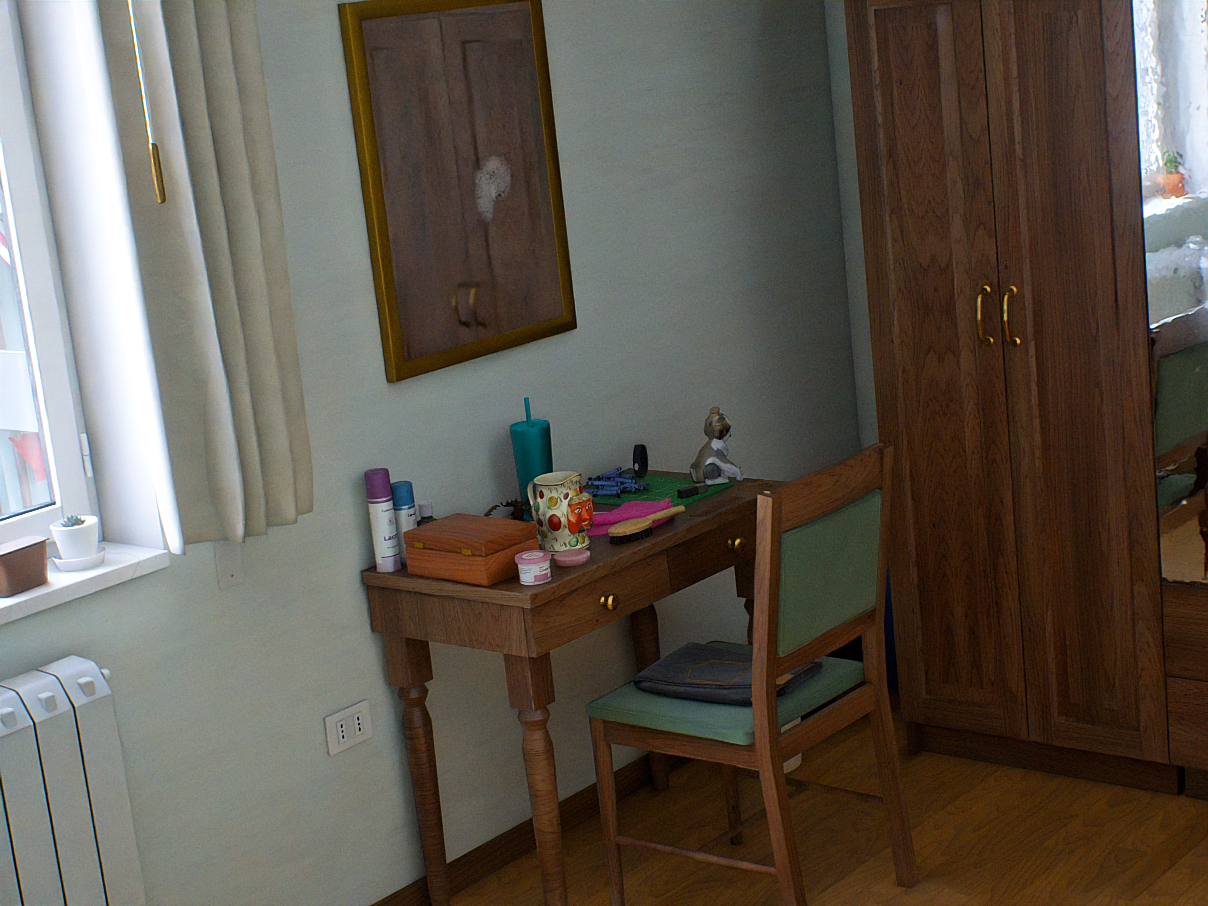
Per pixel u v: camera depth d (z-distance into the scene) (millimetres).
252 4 3671
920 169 4547
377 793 4280
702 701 4113
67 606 3675
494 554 3992
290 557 4063
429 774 4277
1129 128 4219
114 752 3624
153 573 3814
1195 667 4408
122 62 3559
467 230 4347
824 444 5436
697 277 4986
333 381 4120
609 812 4206
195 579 3888
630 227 4786
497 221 4414
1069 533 4525
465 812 4483
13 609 3575
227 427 3659
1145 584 4436
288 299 3793
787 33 5203
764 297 5196
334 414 4128
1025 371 4499
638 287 4820
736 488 4513
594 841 4655
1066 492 4506
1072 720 4632
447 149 4289
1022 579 4625
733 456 5138
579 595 4037
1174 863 4240
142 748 3818
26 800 3493
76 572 3731
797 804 4738
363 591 4216
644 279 4835
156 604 3823
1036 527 4572
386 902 4303
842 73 5331
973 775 4794
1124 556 4460
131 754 3800
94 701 3586
